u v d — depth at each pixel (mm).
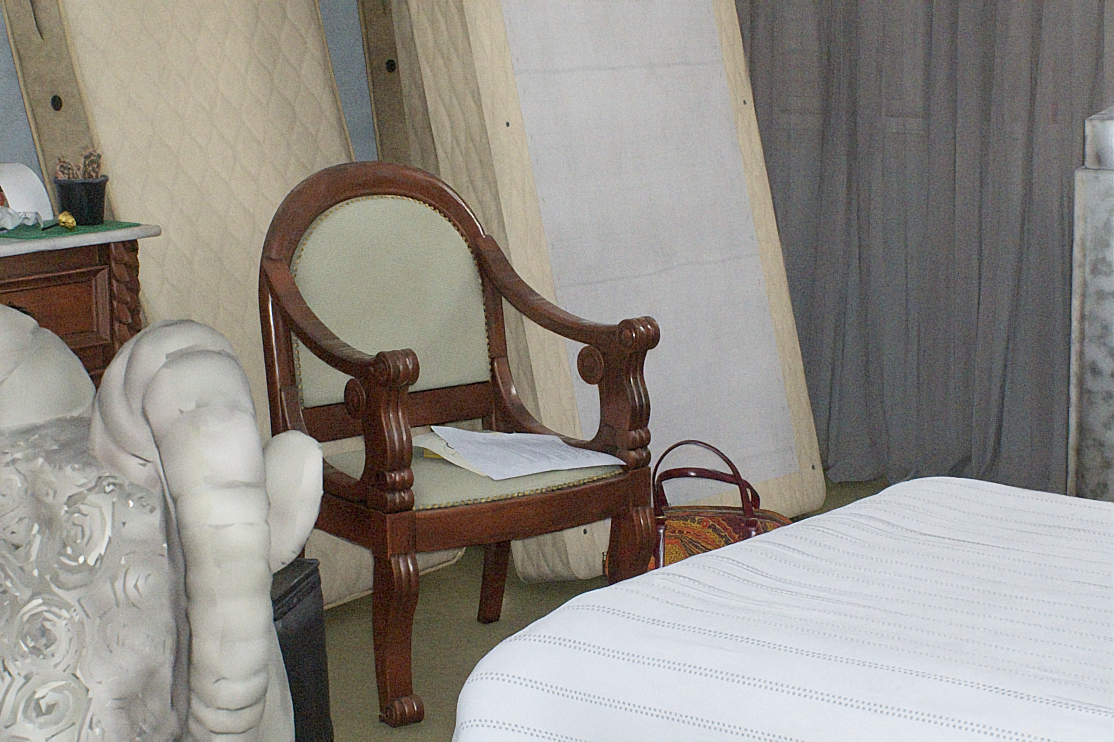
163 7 4780
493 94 4968
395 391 4104
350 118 5649
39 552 1805
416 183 4616
